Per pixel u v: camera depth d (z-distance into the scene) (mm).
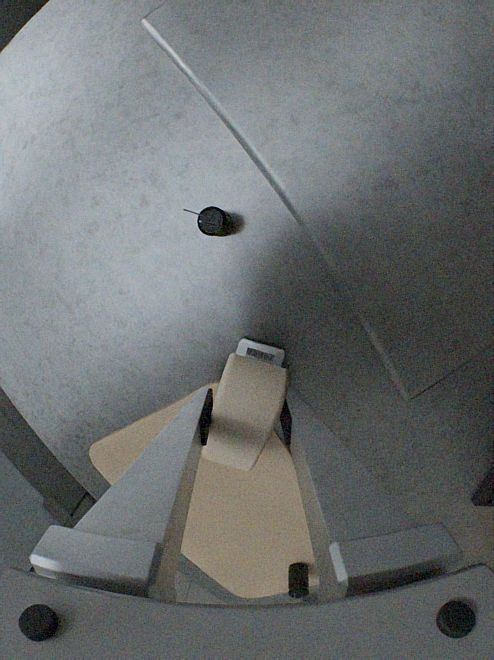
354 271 130
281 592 215
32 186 146
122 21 115
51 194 146
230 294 151
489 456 162
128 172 140
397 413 159
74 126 134
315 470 82
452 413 156
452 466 166
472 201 115
